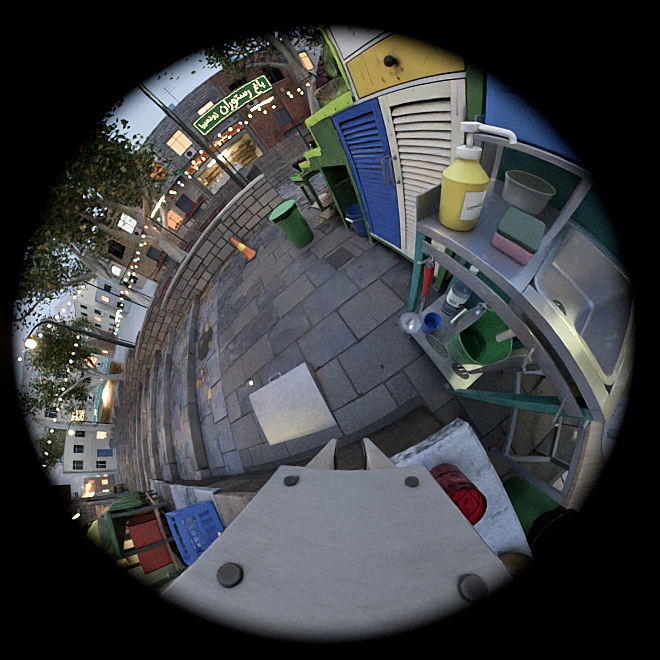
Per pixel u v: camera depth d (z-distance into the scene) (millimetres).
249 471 919
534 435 253
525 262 89
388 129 219
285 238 1731
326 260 1221
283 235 1796
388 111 157
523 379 377
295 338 1103
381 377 756
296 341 1094
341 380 852
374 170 442
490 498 93
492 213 126
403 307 813
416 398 641
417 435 345
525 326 103
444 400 570
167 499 660
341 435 743
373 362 801
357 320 924
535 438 243
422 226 189
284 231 1251
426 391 627
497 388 447
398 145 259
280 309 1283
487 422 424
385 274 927
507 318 130
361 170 494
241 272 2025
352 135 327
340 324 968
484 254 128
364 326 891
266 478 594
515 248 92
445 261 195
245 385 1212
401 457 229
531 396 126
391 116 169
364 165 452
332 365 907
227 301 1927
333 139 398
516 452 281
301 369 911
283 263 1519
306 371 896
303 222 1228
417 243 232
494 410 424
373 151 347
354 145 375
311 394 860
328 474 54
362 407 748
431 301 739
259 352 1245
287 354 1092
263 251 1901
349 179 784
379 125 222
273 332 1235
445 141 150
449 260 185
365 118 223
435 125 126
